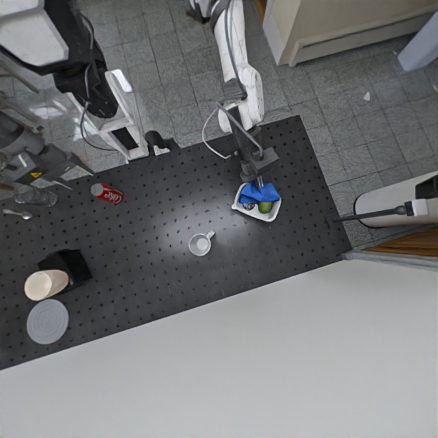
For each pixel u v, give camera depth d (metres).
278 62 1.655
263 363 0.293
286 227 0.695
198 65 1.691
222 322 0.478
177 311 0.653
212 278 0.669
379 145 1.575
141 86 1.661
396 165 1.549
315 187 0.716
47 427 0.299
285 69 1.682
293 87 1.656
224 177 0.723
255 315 0.460
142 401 0.292
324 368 0.250
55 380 0.444
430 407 0.174
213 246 0.685
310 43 1.500
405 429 0.164
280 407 0.216
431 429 0.158
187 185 0.719
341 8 1.350
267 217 0.700
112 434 0.249
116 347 0.525
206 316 0.548
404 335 0.263
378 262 0.553
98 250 0.684
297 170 0.726
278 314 0.431
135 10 1.778
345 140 1.582
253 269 0.673
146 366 0.385
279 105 1.631
